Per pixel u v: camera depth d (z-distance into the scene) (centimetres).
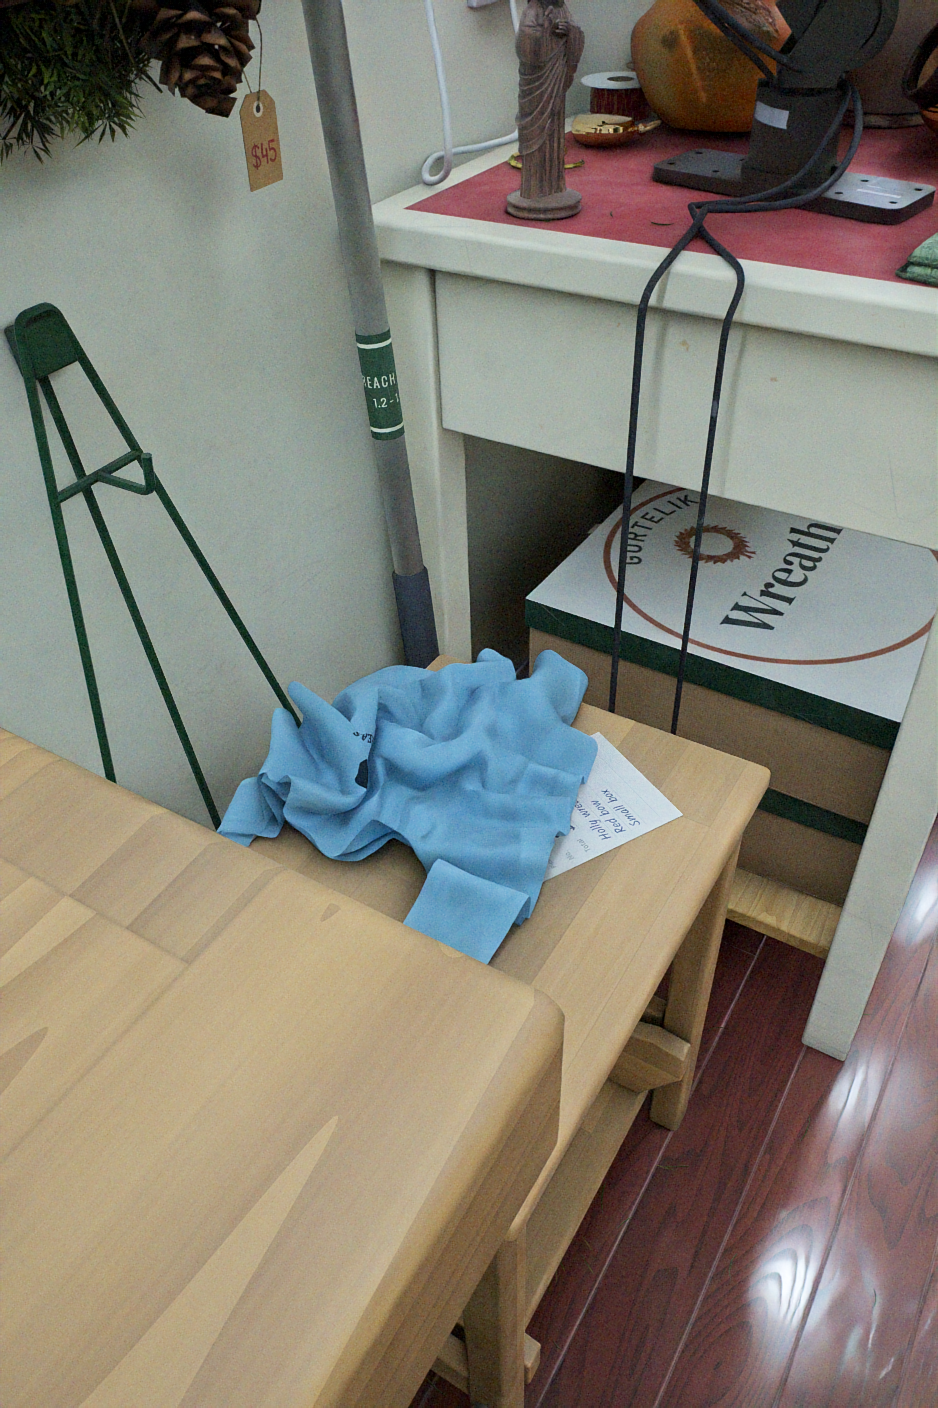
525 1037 12.7
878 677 89.7
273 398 79.9
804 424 70.2
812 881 102.3
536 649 103.8
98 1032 12.9
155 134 63.1
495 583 123.9
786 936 101.0
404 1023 12.9
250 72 67.8
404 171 84.7
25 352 57.9
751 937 117.0
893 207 70.8
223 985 13.4
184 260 68.2
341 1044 12.7
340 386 86.5
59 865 15.0
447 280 78.4
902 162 83.7
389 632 106.3
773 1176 96.6
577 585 101.7
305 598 91.9
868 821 93.3
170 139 64.2
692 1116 101.3
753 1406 82.7
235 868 14.9
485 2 85.2
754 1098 102.5
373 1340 10.5
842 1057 104.6
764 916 101.8
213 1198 11.3
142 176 63.3
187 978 13.5
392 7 77.3
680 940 62.0
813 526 108.6
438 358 83.1
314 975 13.4
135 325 66.5
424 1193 11.3
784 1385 83.8
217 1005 13.1
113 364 66.0
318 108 74.1
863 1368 84.5
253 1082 12.3
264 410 79.5
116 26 52.9
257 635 87.7
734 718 95.0
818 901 103.0
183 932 14.0
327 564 93.1
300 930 14.0
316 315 81.1
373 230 71.7
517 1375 68.0
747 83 84.3
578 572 103.4
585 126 88.6
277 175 66.4
